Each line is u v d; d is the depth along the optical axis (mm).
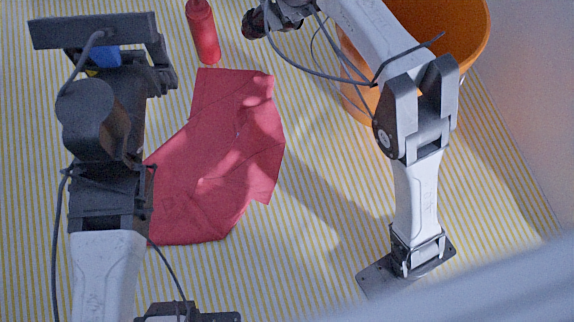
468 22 780
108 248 422
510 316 61
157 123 953
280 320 803
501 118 961
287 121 956
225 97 975
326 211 881
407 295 58
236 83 989
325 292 822
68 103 409
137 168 464
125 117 441
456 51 823
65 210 879
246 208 882
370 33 526
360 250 852
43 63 1011
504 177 909
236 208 869
